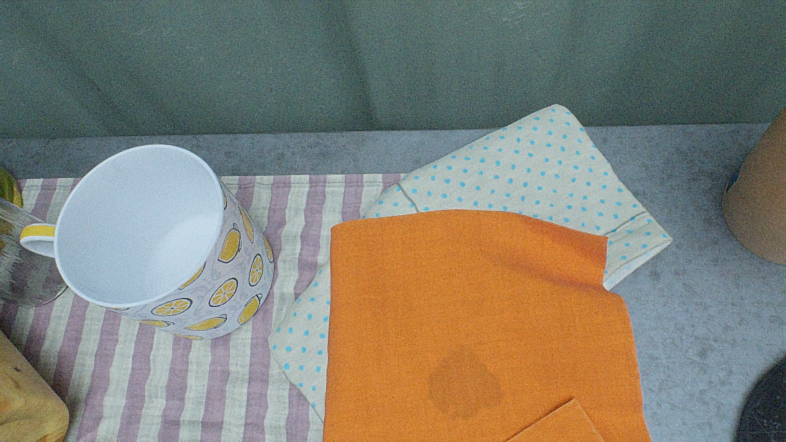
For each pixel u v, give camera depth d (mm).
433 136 356
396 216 311
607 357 270
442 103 402
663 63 363
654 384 284
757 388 274
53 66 418
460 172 319
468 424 281
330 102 446
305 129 471
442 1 312
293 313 302
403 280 303
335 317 291
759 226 284
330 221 340
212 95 405
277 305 323
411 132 359
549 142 324
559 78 397
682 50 343
